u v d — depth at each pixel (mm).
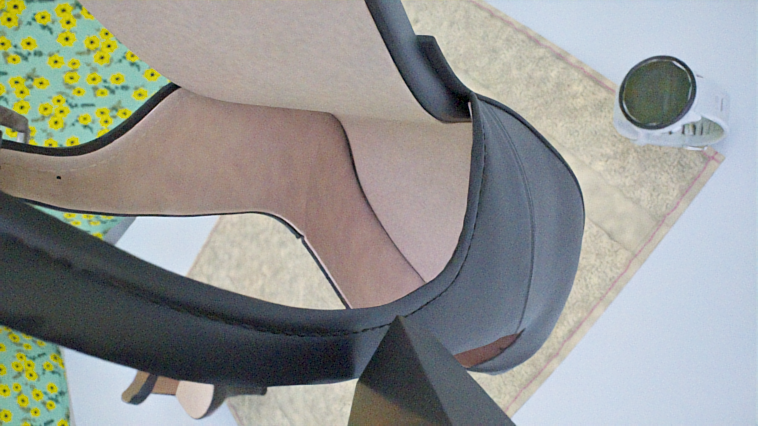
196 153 132
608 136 395
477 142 120
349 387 480
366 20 86
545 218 158
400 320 82
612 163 390
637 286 367
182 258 664
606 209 386
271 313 67
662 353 349
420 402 67
